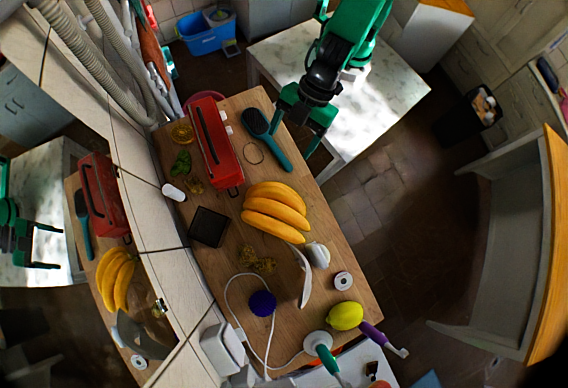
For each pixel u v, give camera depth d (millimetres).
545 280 480
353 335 507
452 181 1522
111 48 529
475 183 1524
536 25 747
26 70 167
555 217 537
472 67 1470
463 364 1027
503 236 1060
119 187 341
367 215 1426
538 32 757
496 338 673
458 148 1615
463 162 1578
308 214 611
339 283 543
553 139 670
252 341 499
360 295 545
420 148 1595
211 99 574
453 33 1304
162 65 740
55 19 179
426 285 1276
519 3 786
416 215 1432
